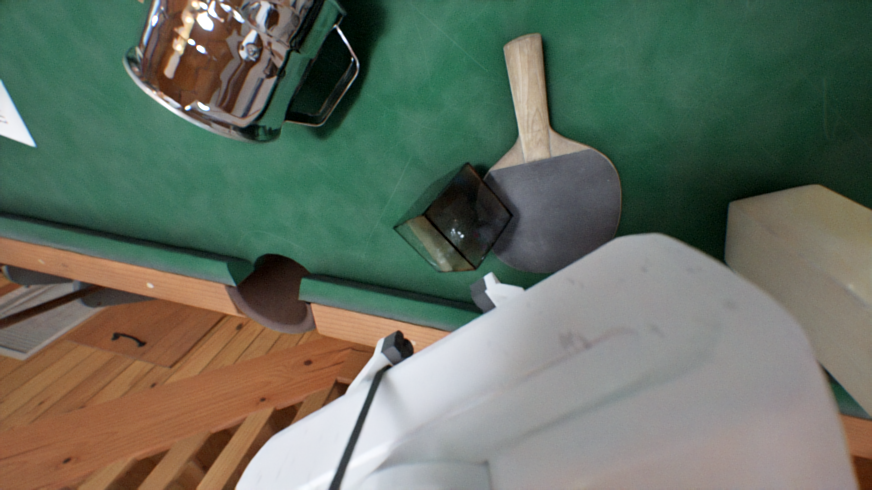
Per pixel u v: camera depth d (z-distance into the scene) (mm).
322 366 1506
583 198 324
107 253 515
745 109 265
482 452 75
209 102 230
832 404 52
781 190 293
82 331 1576
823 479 51
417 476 68
